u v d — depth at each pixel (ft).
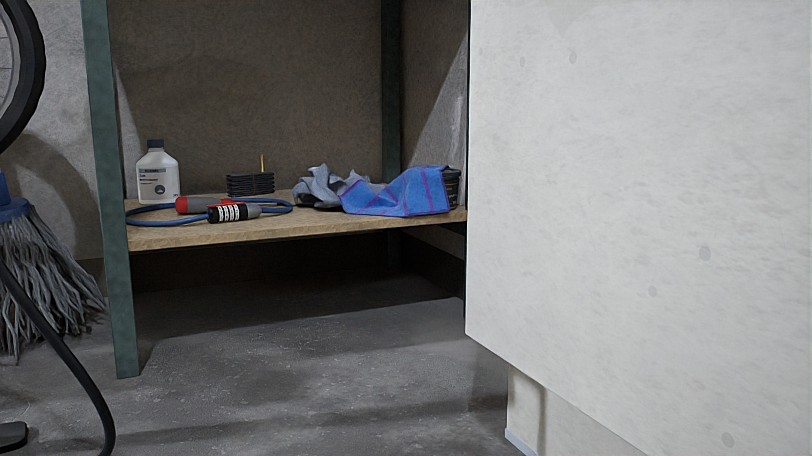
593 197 1.811
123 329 3.290
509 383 2.713
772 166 1.303
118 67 4.434
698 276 1.499
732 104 1.376
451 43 4.426
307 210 4.068
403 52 5.153
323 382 3.301
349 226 3.716
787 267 1.292
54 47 4.258
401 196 4.121
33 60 3.224
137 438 2.759
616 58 1.681
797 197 1.260
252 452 2.654
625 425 1.769
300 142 5.043
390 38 5.007
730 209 1.404
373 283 5.016
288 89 4.930
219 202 3.984
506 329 2.292
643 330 1.677
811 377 1.263
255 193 4.665
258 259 5.081
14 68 3.236
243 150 4.880
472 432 2.809
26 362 3.539
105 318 4.240
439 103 4.664
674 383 1.594
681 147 1.512
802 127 1.238
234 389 3.222
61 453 2.639
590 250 1.842
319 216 3.869
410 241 5.340
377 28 5.119
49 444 2.706
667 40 1.522
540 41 1.970
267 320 4.203
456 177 4.021
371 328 4.058
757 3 1.301
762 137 1.318
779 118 1.280
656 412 1.658
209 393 3.178
